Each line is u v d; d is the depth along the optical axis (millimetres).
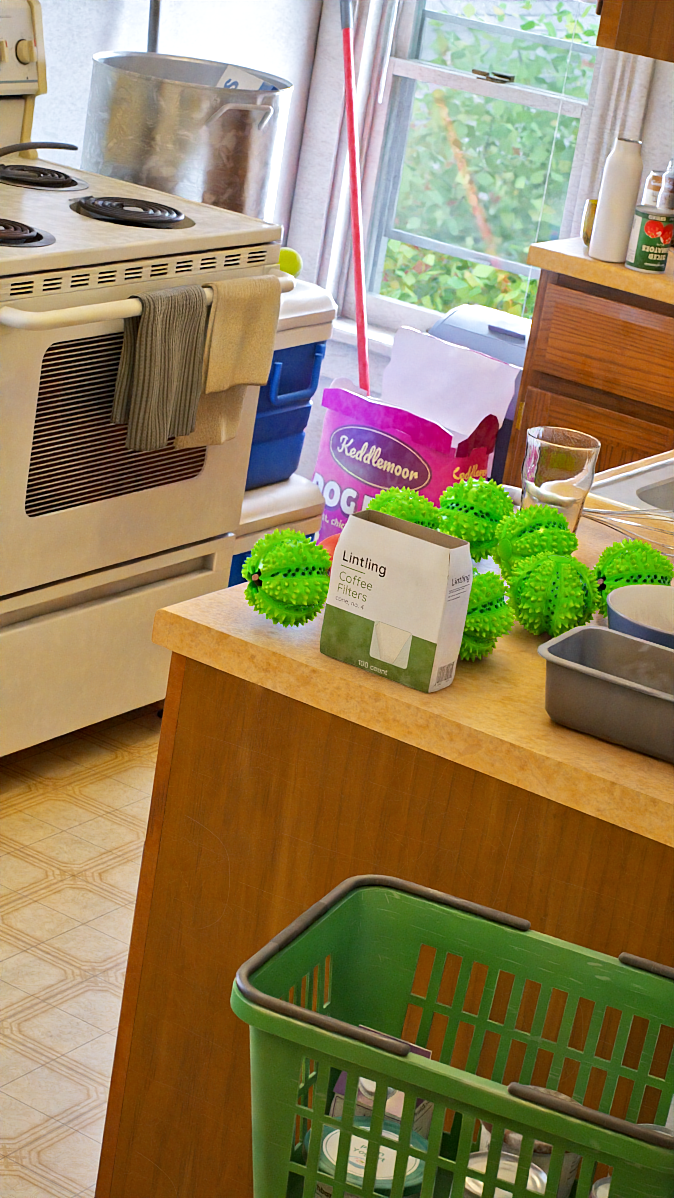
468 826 2357
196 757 2522
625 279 4638
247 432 4500
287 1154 1993
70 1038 3527
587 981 2115
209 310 4224
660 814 2239
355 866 2438
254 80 4794
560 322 4731
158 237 4157
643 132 5256
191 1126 2618
